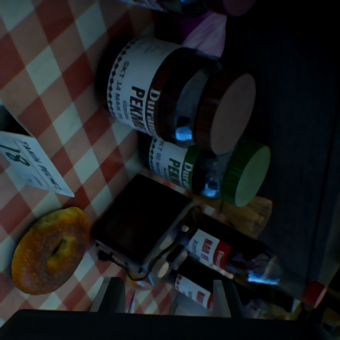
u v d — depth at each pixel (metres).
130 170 0.577
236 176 0.492
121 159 0.553
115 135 0.524
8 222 0.457
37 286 0.486
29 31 0.379
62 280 0.516
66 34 0.409
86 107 0.469
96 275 0.626
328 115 0.586
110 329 0.135
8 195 0.441
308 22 0.509
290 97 0.606
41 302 0.558
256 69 0.609
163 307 0.854
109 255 0.580
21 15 0.367
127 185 0.587
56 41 0.404
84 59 0.438
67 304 0.603
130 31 0.468
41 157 0.384
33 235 0.468
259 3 0.533
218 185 0.539
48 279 0.495
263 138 0.701
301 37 0.529
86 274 0.606
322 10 0.488
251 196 0.539
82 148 0.492
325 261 0.851
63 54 0.416
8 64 0.378
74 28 0.413
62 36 0.407
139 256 0.529
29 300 0.538
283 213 0.812
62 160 0.476
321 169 0.667
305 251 0.855
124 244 0.543
